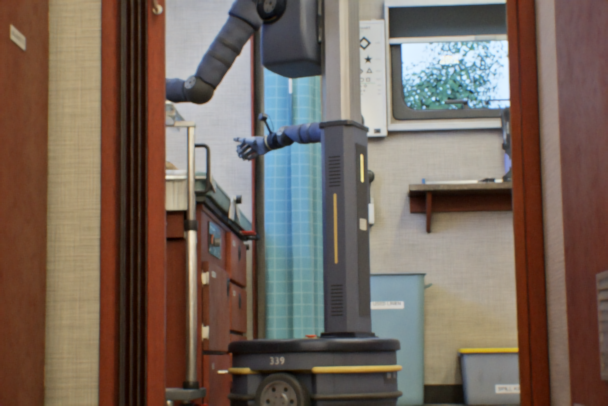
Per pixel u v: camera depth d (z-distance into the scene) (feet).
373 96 17.625
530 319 7.766
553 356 7.541
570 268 6.008
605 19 5.041
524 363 7.742
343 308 11.609
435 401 17.181
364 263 11.864
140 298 7.957
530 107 7.934
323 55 12.094
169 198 12.275
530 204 7.853
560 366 7.278
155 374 7.852
